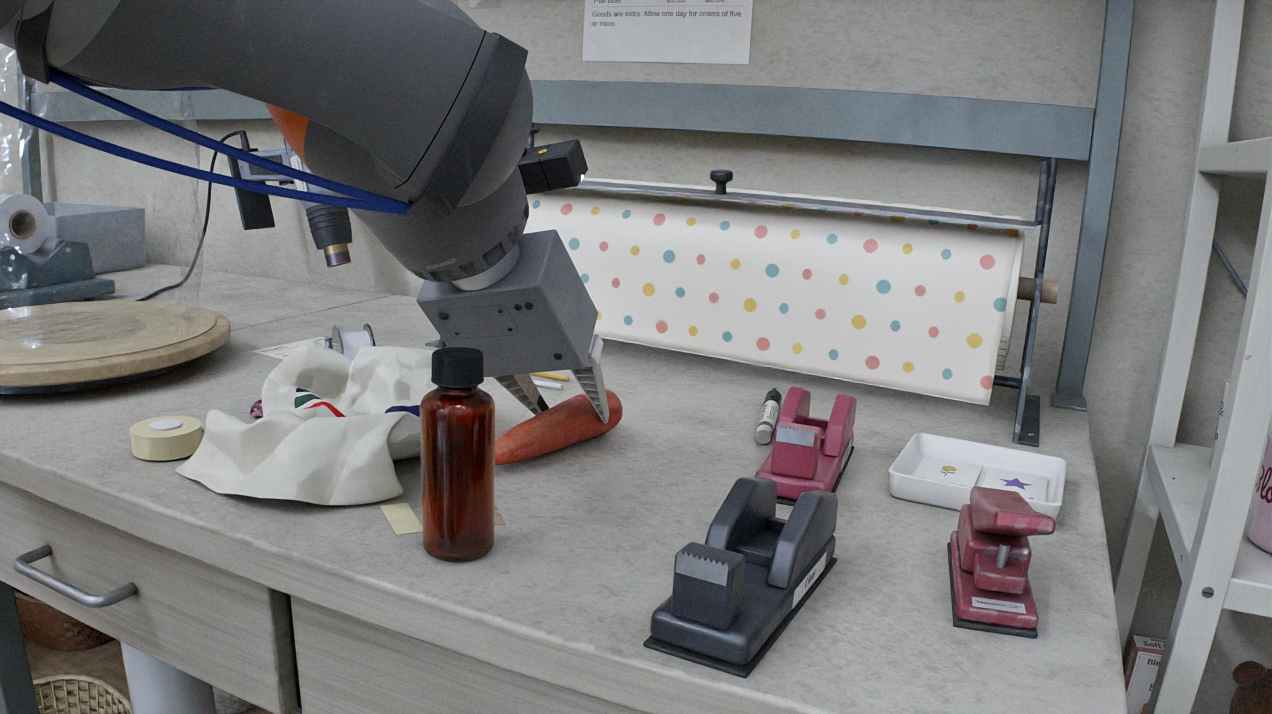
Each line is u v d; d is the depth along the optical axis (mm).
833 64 1097
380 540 568
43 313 983
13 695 868
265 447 640
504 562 550
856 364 901
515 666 485
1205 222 910
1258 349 606
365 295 1394
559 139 1273
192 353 885
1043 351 1069
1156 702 690
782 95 1081
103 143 420
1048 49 990
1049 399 997
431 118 451
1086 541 616
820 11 1088
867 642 478
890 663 458
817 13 1090
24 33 350
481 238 565
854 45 1081
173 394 841
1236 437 625
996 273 833
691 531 609
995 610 488
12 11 339
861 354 897
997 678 445
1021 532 465
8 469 669
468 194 501
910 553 589
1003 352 869
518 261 628
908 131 1030
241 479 640
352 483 609
